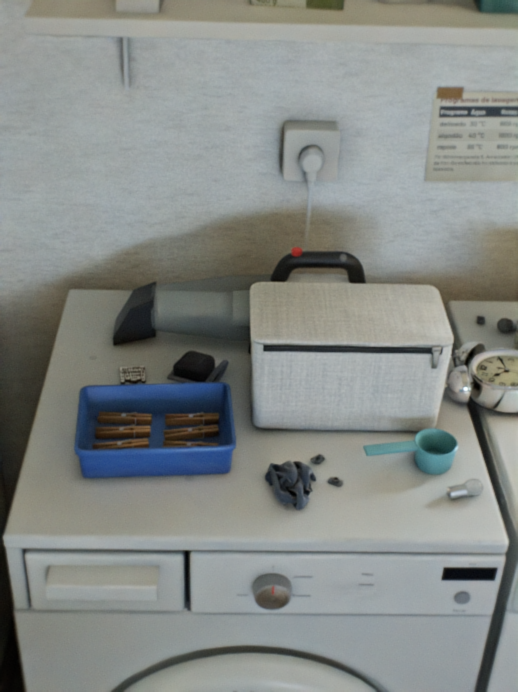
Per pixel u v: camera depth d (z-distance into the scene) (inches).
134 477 51.18
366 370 52.09
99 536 47.76
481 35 50.26
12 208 65.57
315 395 53.16
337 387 52.73
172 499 49.94
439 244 67.47
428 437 52.97
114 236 66.79
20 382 73.19
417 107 62.20
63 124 62.48
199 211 65.88
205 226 66.48
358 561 48.64
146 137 63.02
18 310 69.83
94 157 63.71
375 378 52.40
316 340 51.16
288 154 62.01
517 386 55.09
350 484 51.21
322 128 61.50
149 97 61.61
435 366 51.69
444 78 61.22
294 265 58.63
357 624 51.33
